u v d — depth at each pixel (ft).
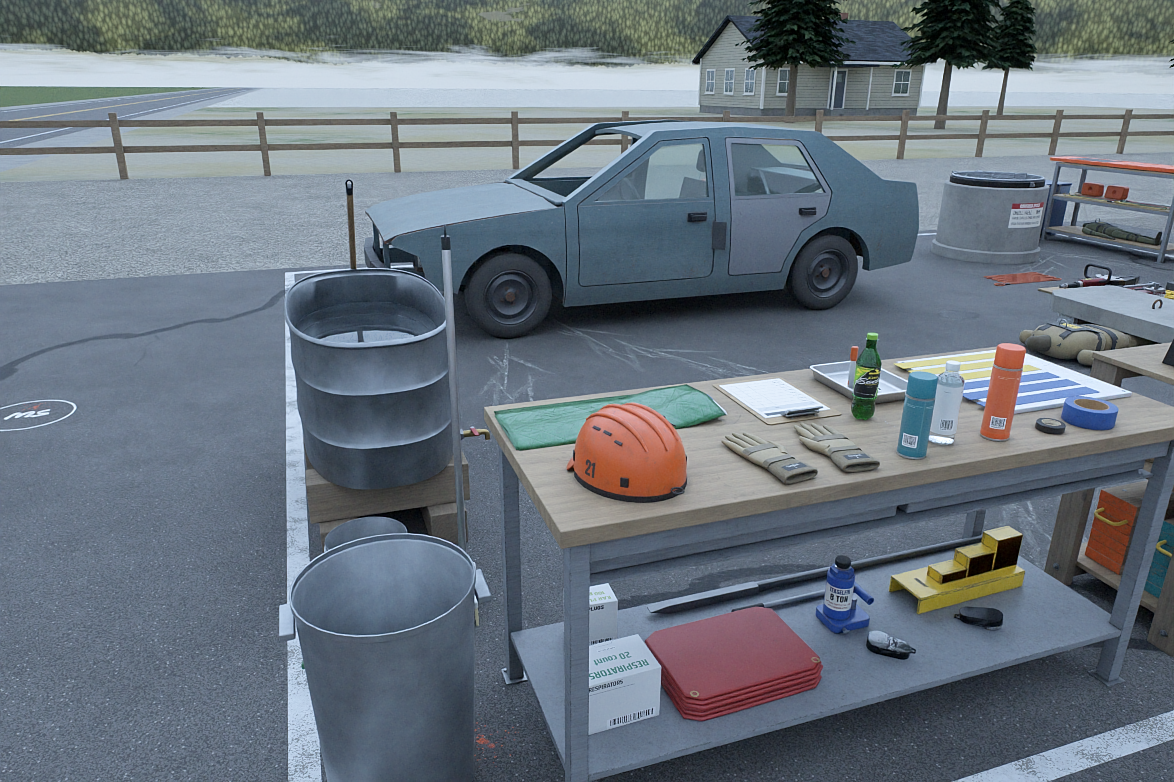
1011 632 7.850
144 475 12.224
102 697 7.818
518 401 15.183
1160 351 8.956
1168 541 8.718
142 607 9.159
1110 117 72.782
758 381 7.907
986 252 27.393
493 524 10.940
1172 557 8.357
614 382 16.189
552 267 19.648
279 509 11.282
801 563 10.101
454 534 10.410
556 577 9.776
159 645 8.545
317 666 5.864
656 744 6.485
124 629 8.790
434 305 11.559
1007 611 8.164
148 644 8.559
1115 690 8.011
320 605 6.592
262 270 25.570
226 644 8.568
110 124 47.783
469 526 10.886
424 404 9.622
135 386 15.782
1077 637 7.786
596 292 19.103
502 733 7.422
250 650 8.480
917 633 7.825
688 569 9.958
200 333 19.131
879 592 8.455
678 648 7.237
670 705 6.893
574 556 5.465
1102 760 7.173
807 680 7.014
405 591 7.026
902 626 7.925
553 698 6.962
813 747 7.292
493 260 18.102
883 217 21.033
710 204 19.348
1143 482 9.577
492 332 18.616
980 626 7.934
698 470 6.107
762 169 24.145
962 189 27.458
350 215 11.751
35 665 8.239
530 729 7.471
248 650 8.480
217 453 12.966
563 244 18.358
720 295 22.956
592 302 19.259
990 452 6.446
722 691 6.729
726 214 19.512
